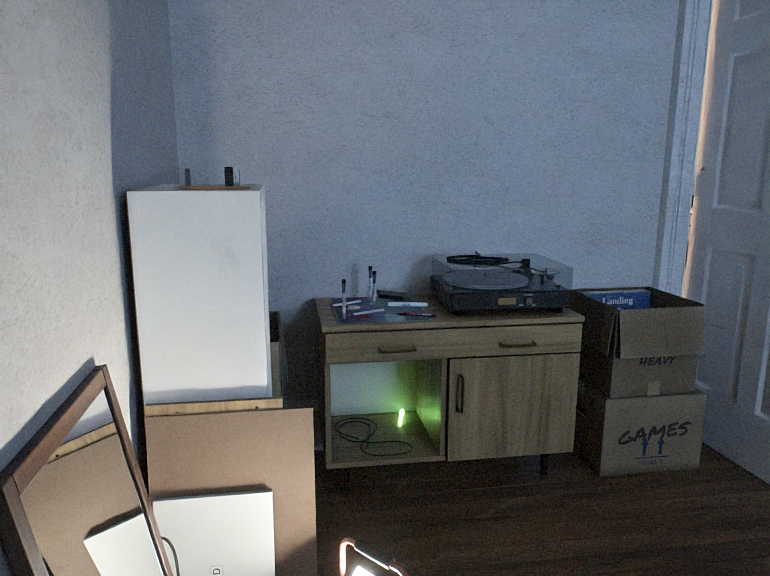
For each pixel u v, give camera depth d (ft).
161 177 6.155
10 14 2.771
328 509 6.713
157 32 6.177
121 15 4.759
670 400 7.361
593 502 6.871
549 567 5.770
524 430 6.928
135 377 4.853
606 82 7.797
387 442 7.220
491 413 6.818
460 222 7.868
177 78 6.991
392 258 7.822
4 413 2.593
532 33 7.523
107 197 4.225
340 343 6.373
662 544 6.123
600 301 7.350
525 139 7.781
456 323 6.557
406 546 6.076
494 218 7.929
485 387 6.741
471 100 7.572
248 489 4.805
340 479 7.346
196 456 4.715
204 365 4.694
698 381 8.376
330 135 7.389
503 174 7.828
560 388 6.891
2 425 2.572
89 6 3.949
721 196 7.827
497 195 7.872
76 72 3.654
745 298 7.505
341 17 7.136
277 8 7.007
